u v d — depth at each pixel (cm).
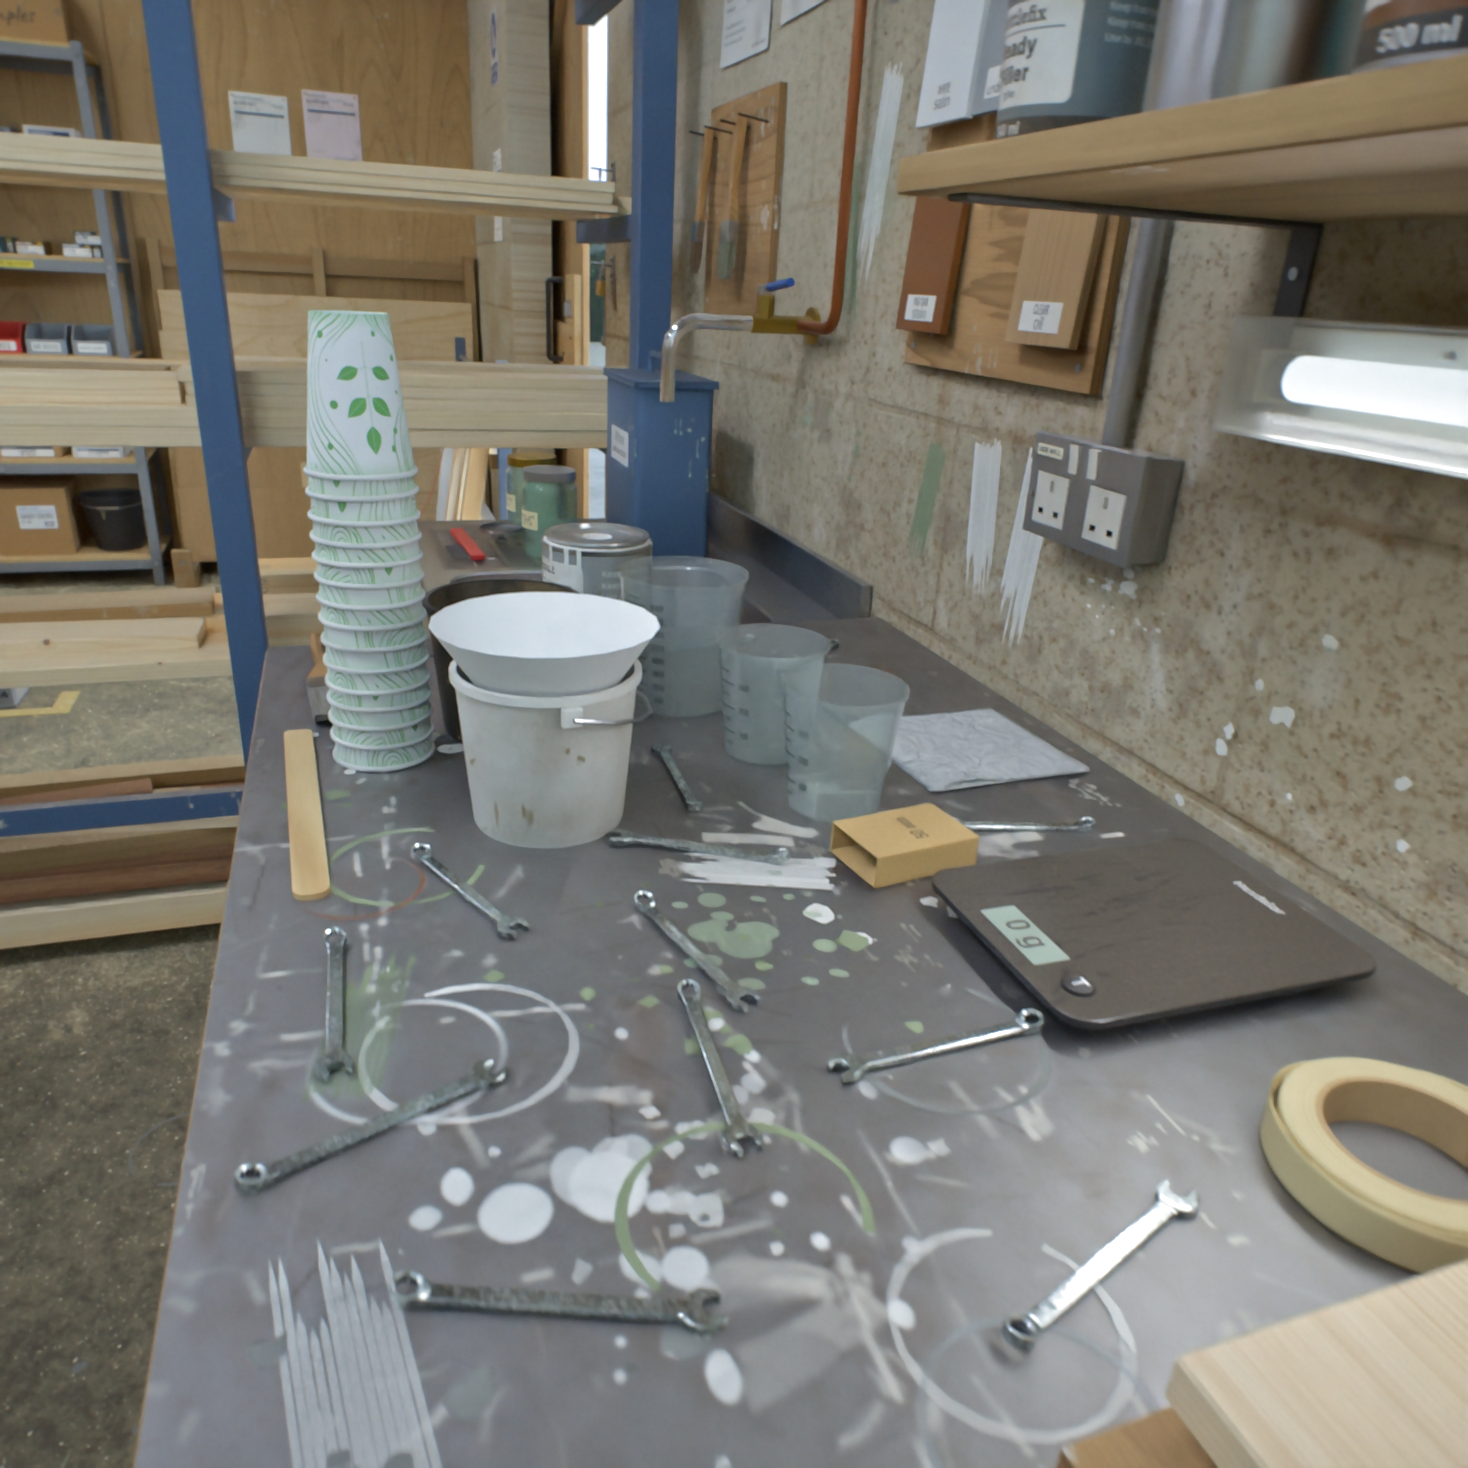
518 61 360.6
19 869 201.0
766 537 164.6
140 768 236.9
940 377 116.3
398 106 443.2
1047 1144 51.6
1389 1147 52.5
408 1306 41.5
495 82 383.2
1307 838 75.3
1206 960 63.5
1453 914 65.4
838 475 142.1
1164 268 83.8
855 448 136.7
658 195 182.0
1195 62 46.1
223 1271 42.9
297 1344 40.2
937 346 113.9
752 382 169.4
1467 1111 51.4
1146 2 54.7
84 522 462.4
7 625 199.5
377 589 80.3
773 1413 38.6
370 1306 41.8
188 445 183.6
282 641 202.7
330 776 84.7
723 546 178.2
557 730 71.6
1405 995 64.4
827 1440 37.8
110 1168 161.6
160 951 212.4
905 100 118.5
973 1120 52.8
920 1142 51.3
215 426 174.4
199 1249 43.8
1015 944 64.0
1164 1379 40.6
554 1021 58.3
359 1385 38.8
